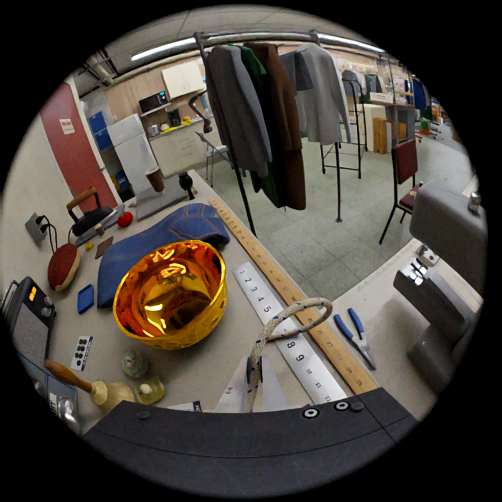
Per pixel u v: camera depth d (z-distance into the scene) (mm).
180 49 2565
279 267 422
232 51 674
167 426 70
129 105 2996
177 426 71
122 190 3227
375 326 407
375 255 1485
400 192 1997
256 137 957
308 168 2851
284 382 261
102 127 2792
